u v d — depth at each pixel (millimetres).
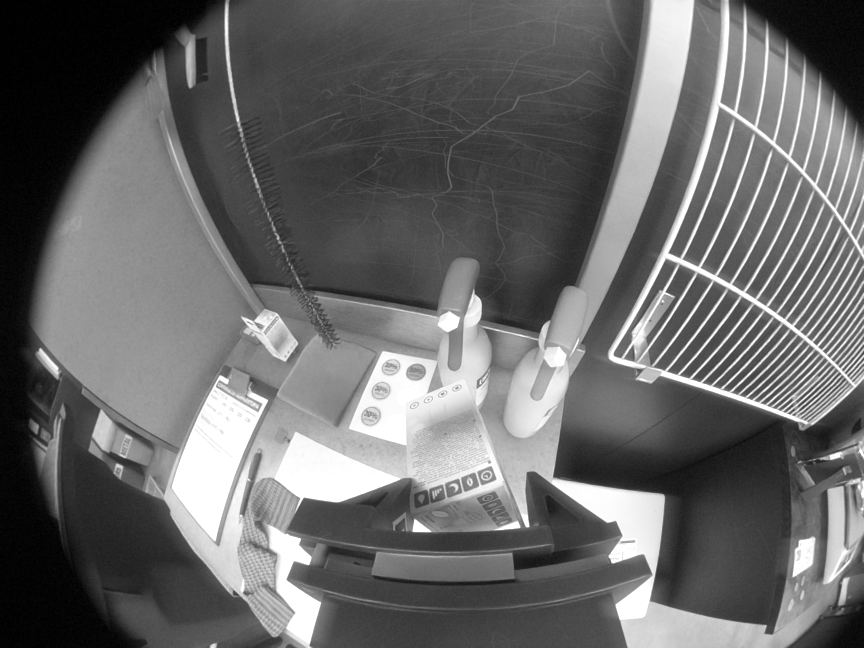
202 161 162
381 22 64
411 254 299
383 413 373
